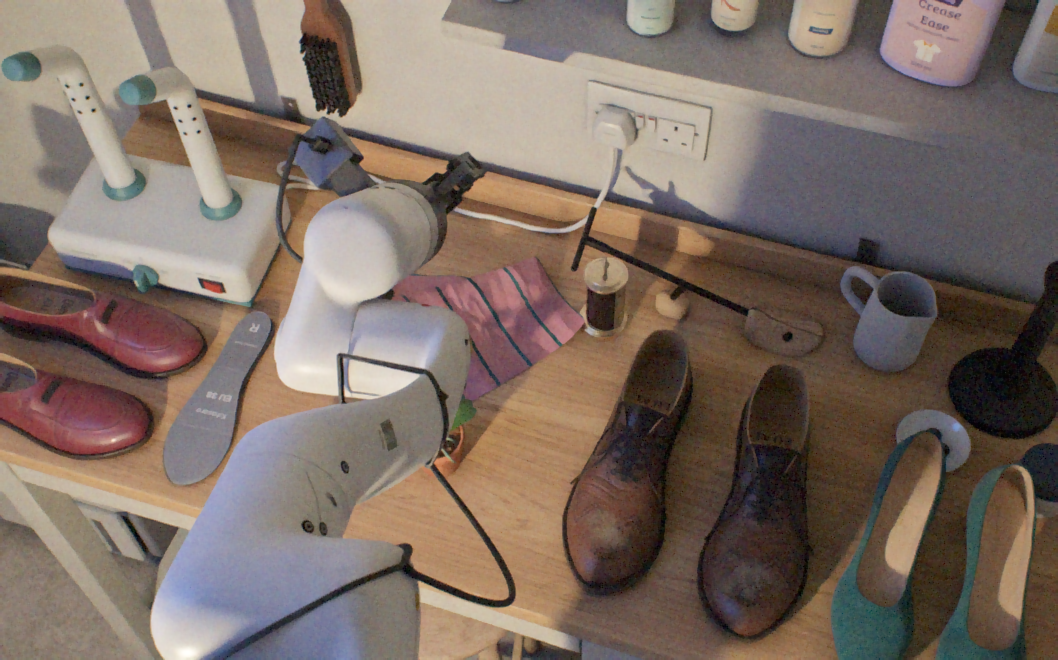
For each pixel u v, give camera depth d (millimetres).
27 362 1531
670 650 1320
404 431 840
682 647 1321
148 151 1716
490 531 1397
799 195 1500
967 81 1149
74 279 1598
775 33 1198
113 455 1447
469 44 1477
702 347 1528
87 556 1808
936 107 1141
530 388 1499
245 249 1525
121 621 1983
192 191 1574
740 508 1345
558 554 1380
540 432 1465
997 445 1449
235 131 1713
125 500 1531
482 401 1490
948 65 1132
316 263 902
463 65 1509
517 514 1408
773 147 1450
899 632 1293
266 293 1582
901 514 1344
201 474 1434
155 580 2092
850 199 1478
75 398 1447
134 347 1497
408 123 1629
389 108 1617
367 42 1532
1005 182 1383
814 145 1427
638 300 1568
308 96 1652
